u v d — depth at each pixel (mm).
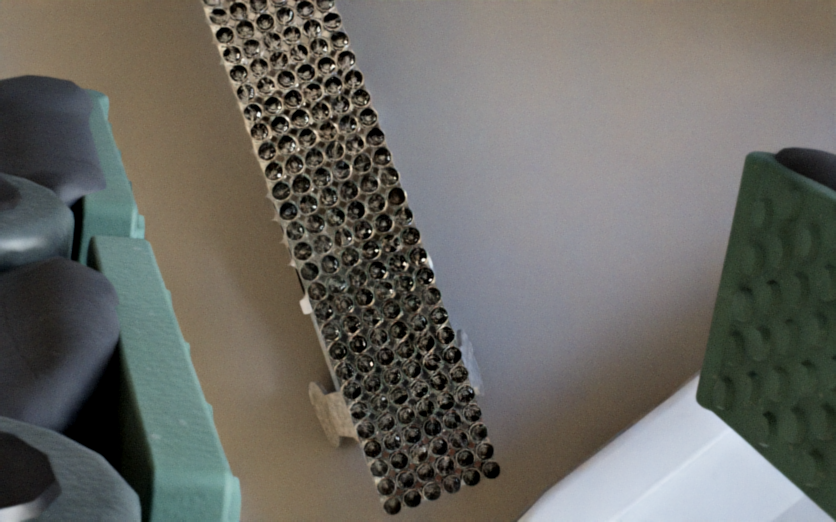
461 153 214
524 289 213
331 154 197
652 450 192
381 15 215
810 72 219
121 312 92
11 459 69
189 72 212
